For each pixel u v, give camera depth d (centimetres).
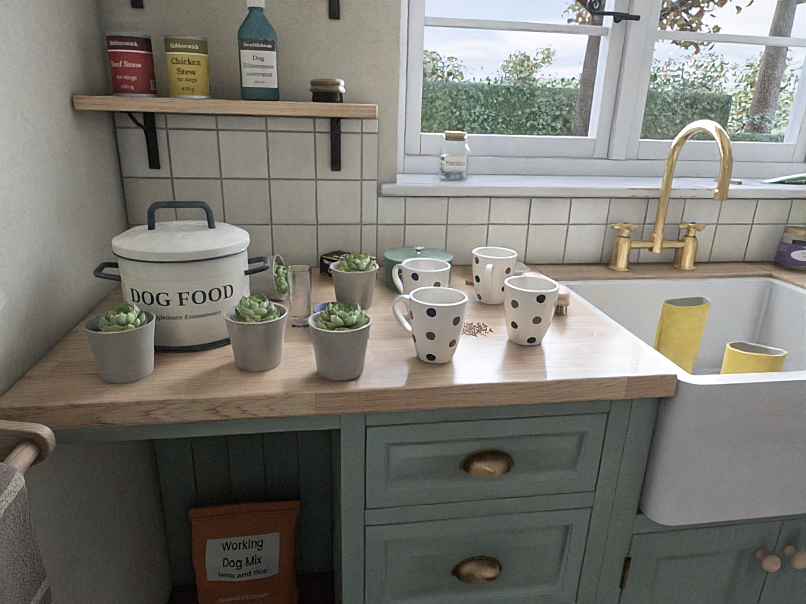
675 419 87.1
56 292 89.2
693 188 138.8
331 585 156.3
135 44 100.4
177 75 102.9
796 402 87.7
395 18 118.4
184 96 104.0
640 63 147.9
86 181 102.0
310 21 116.2
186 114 117.8
